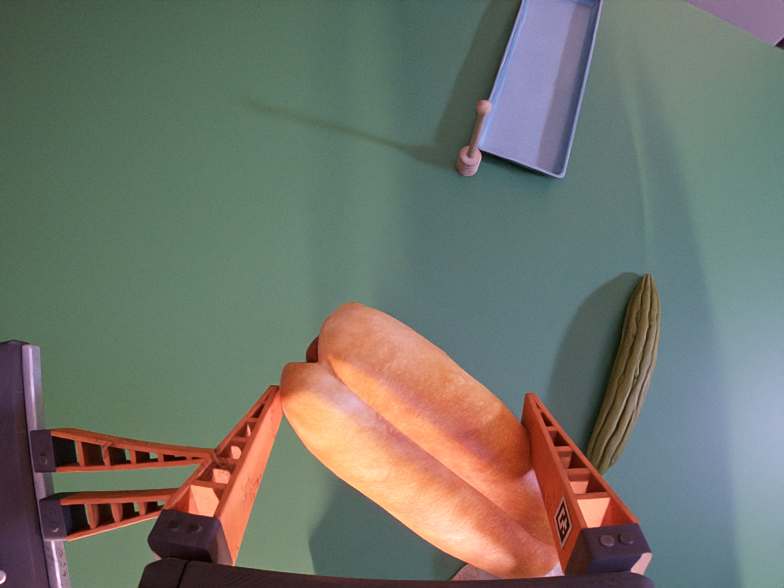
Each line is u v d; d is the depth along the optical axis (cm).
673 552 38.8
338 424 17.6
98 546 38.6
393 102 47.8
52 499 17.2
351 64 48.8
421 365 18.2
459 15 50.3
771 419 41.3
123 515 18.2
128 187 46.0
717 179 46.5
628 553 11.4
